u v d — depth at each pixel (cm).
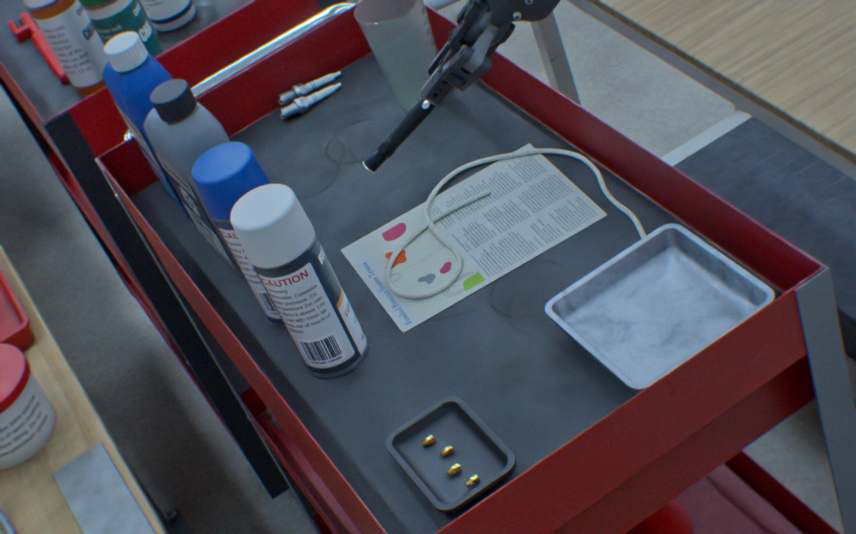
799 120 168.8
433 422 128.5
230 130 176.4
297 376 140.1
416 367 135.6
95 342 295.7
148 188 173.7
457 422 128.2
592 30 321.6
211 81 178.2
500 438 125.6
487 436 124.0
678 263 134.2
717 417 127.2
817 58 176.3
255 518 244.8
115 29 182.2
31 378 157.6
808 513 154.9
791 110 170.5
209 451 260.7
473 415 126.1
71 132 182.1
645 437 118.0
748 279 126.2
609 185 146.3
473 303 139.6
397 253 148.5
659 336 128.1
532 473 113.4
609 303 133.2
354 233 154.0
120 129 185.4
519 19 111.3
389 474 126.7
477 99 165.2
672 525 158.6
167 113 140.4
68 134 182.0
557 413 125.6
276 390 129.3
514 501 113.9
